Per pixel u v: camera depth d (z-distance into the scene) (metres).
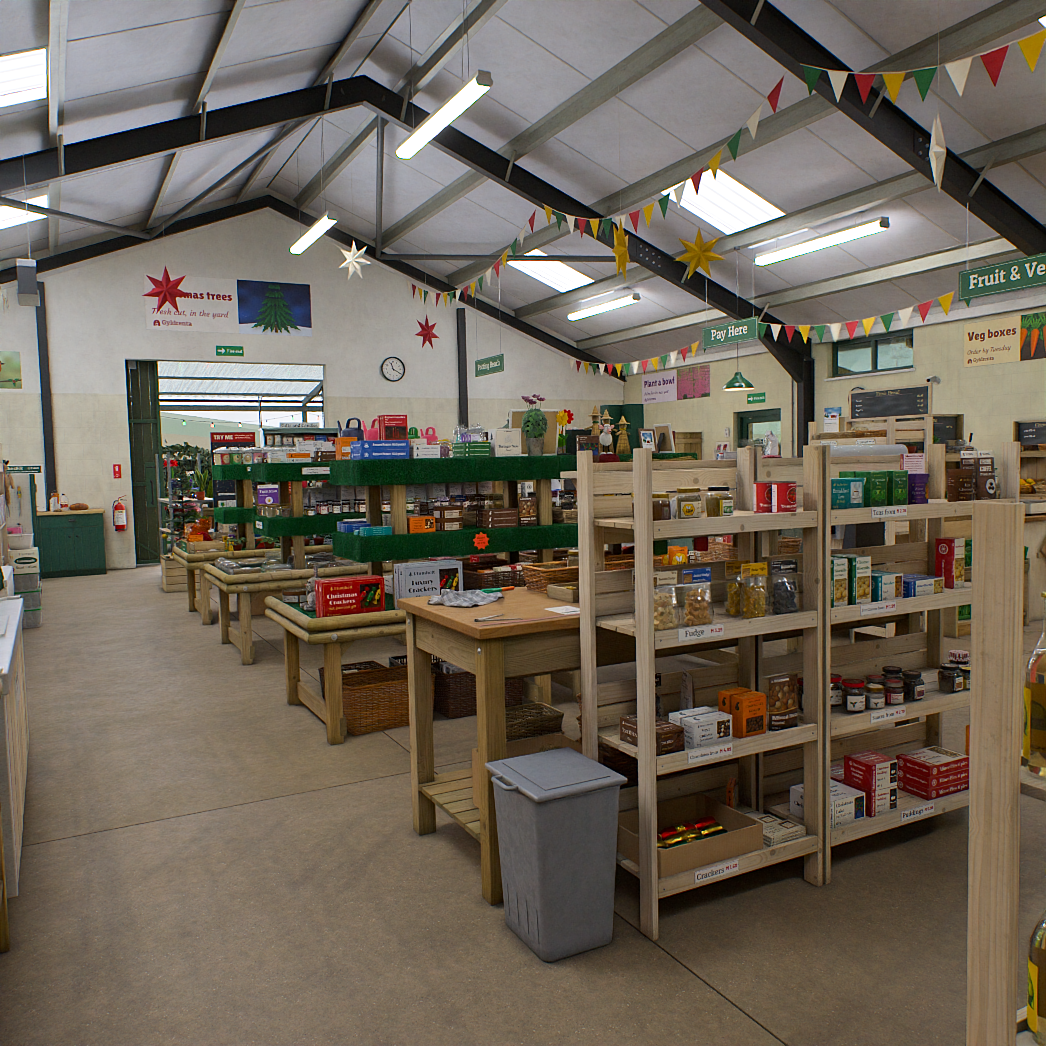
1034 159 7.746
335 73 9.525
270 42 7.996
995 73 5.532
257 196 13.595
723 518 2.689
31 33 6.214
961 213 8.837
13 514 9.208
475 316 15.363
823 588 2.911
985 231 9.010
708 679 3.165
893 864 3.104
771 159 8.933
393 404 14.764
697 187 8.047
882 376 11.627
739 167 9.243
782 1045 2.167
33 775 4.224
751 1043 2.177
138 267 12.883
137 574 12.251
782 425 13.253
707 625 2.684
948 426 7.624
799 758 3.389
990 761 1.245
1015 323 9.999
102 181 10.233
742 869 2.797
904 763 3.334
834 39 7.097
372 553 4.834
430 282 14.884
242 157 11.454
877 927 2.695
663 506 2.630
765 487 2.936
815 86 7.116
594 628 2.871
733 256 11.190
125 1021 2.322
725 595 3.181
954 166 7.875
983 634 1.244
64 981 2.511
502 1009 2.335
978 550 1.243
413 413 14.933
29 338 12.297
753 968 2.495
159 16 6.684
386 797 3.839
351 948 2.647
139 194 11.366
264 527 6.798
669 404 15.622
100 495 12.807
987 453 3.333
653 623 2.589
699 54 7.753
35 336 12.329
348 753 4.437
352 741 4.628
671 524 2.601
